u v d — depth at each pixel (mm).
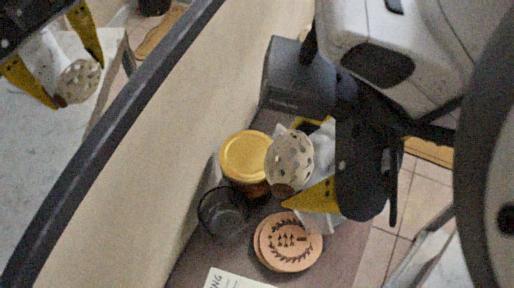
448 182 1527
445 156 1585
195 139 484
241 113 641
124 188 351
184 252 592
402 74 161
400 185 1525
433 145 1615
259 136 561
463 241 82
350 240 600
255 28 547
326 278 569
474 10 139
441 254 765
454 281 722
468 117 79
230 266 580
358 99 228
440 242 1242
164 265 538
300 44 223
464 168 77
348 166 233
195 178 537
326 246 596
